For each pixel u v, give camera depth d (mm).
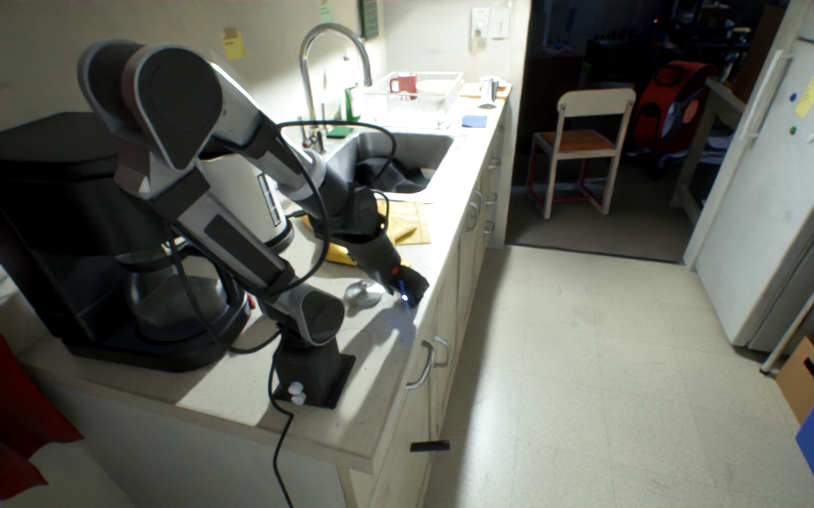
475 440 1457
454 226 898
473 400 1592
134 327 619
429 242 847
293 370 503
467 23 1841
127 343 592
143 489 819
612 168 2538
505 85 1822
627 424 1480
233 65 1028
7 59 592
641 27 6394
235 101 329
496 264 2315
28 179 435
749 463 1347
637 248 2380
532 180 2951
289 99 1280
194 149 297
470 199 1042
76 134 484
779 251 1470
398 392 558
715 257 1934
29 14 610
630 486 1305
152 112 268
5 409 613
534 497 1291
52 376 619
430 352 756
